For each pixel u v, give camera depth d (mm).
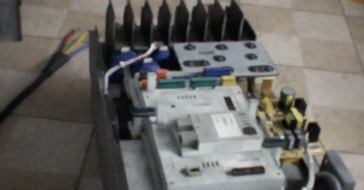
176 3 1653
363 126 1282
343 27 1641
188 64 972
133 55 997
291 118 841
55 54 1347
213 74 902
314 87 1385
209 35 1094
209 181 715
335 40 1577
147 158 761
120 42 1043
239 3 1693
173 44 1020
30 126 1169
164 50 1008
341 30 1625
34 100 1237
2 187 1032
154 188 719
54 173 1072
